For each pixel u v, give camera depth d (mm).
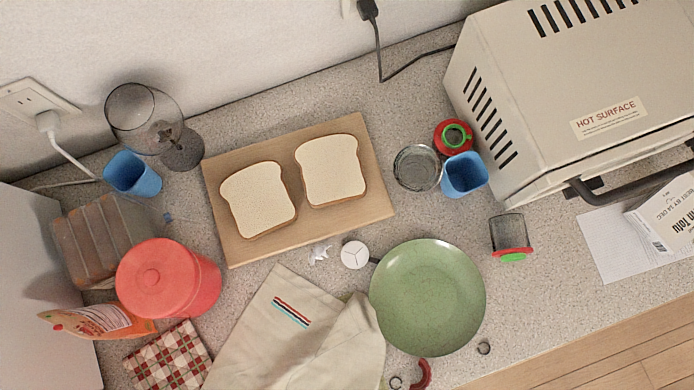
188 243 847
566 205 839
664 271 808
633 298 800
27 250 718
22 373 617
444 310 798
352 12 757
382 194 838
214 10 646
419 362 778
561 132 626
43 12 541
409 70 907
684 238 775
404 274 814
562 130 627
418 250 814
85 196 873
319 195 820
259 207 819
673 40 650
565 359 1619
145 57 687
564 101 636
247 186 828
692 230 778
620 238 822
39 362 655
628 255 815
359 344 795
